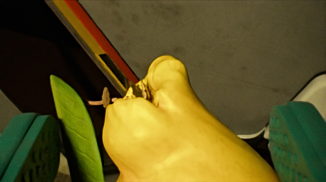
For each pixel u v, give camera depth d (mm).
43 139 98
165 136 95
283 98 350
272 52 322
